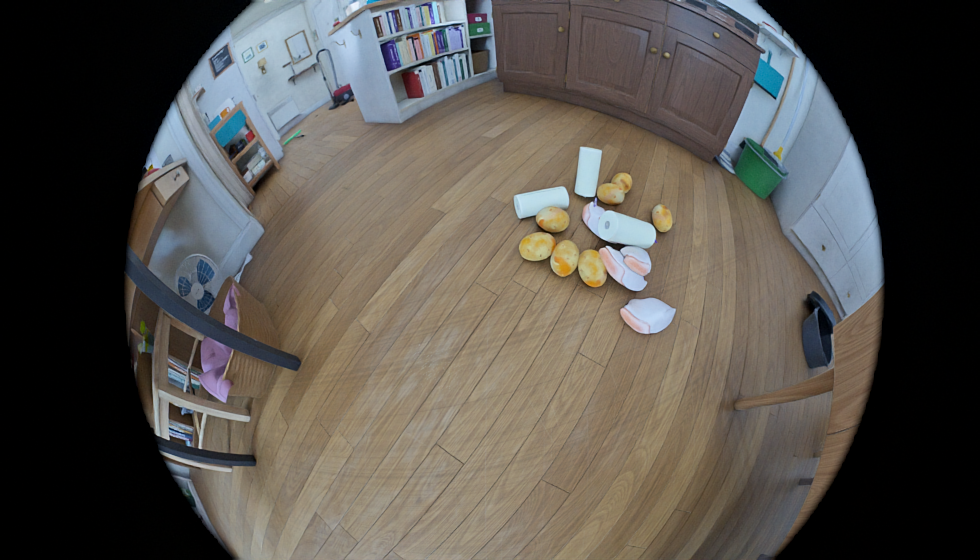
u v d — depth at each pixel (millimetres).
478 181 761
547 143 870
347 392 460
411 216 705
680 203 691
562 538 292
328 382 470
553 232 624
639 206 680
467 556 275
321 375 478
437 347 509
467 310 546
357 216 736
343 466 371
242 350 293
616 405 426
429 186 770
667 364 452
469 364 489
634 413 412
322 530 254
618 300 535
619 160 809
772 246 592
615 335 497
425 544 287
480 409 444
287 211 851
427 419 436
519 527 315
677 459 342
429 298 566
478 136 927
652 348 474
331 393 457
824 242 342
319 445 388
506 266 595
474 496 355
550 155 823
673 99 708
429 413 442
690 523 237
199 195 319
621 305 529
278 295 606
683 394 413
